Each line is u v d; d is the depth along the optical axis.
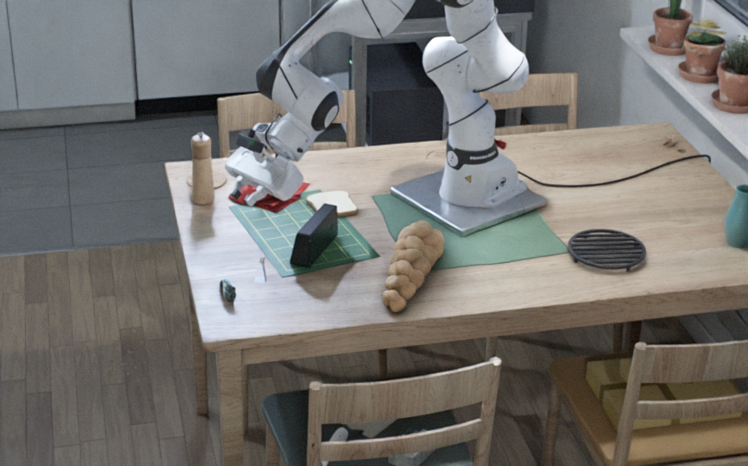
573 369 3.306
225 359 2.932
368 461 2.987
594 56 4.766
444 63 3.242
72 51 5.359
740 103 3.531
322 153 3.653
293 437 3.055
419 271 3.041
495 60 3.180
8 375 4.033
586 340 4.253
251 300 3.007
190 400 3.943
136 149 5.368
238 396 2.985
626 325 4.332
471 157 3.317
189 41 5.456
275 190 2.912
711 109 3.551
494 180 3.373
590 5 4.760
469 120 3.280
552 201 3.439
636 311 3.135
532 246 3.238
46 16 5.273
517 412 3.923
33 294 4.425
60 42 5.332
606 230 3.276
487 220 3.308
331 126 5.588
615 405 3.105
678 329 4.252
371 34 2.925
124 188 5.079
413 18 4.461
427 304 3.007
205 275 3.095
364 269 3.132
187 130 5.529
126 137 5.461
